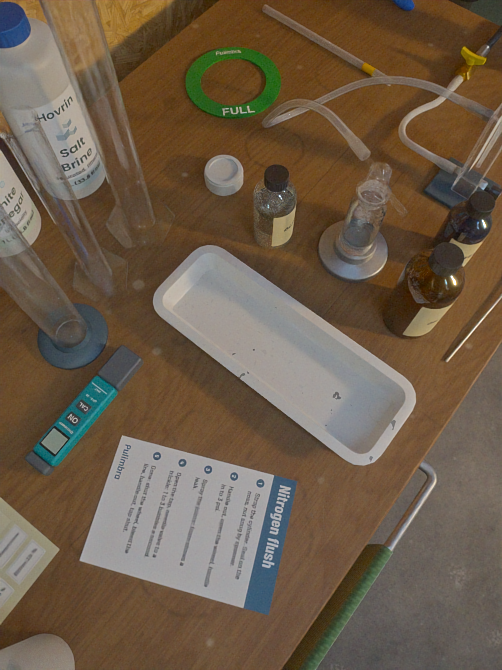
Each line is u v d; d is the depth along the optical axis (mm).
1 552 511
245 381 551
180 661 477
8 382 578
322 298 615
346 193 671
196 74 746
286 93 735
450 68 753
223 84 742
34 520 524
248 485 535
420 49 768
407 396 545
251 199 668
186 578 503
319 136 706
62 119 554
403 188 674
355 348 565
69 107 553
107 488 534
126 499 530
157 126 714
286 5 804
